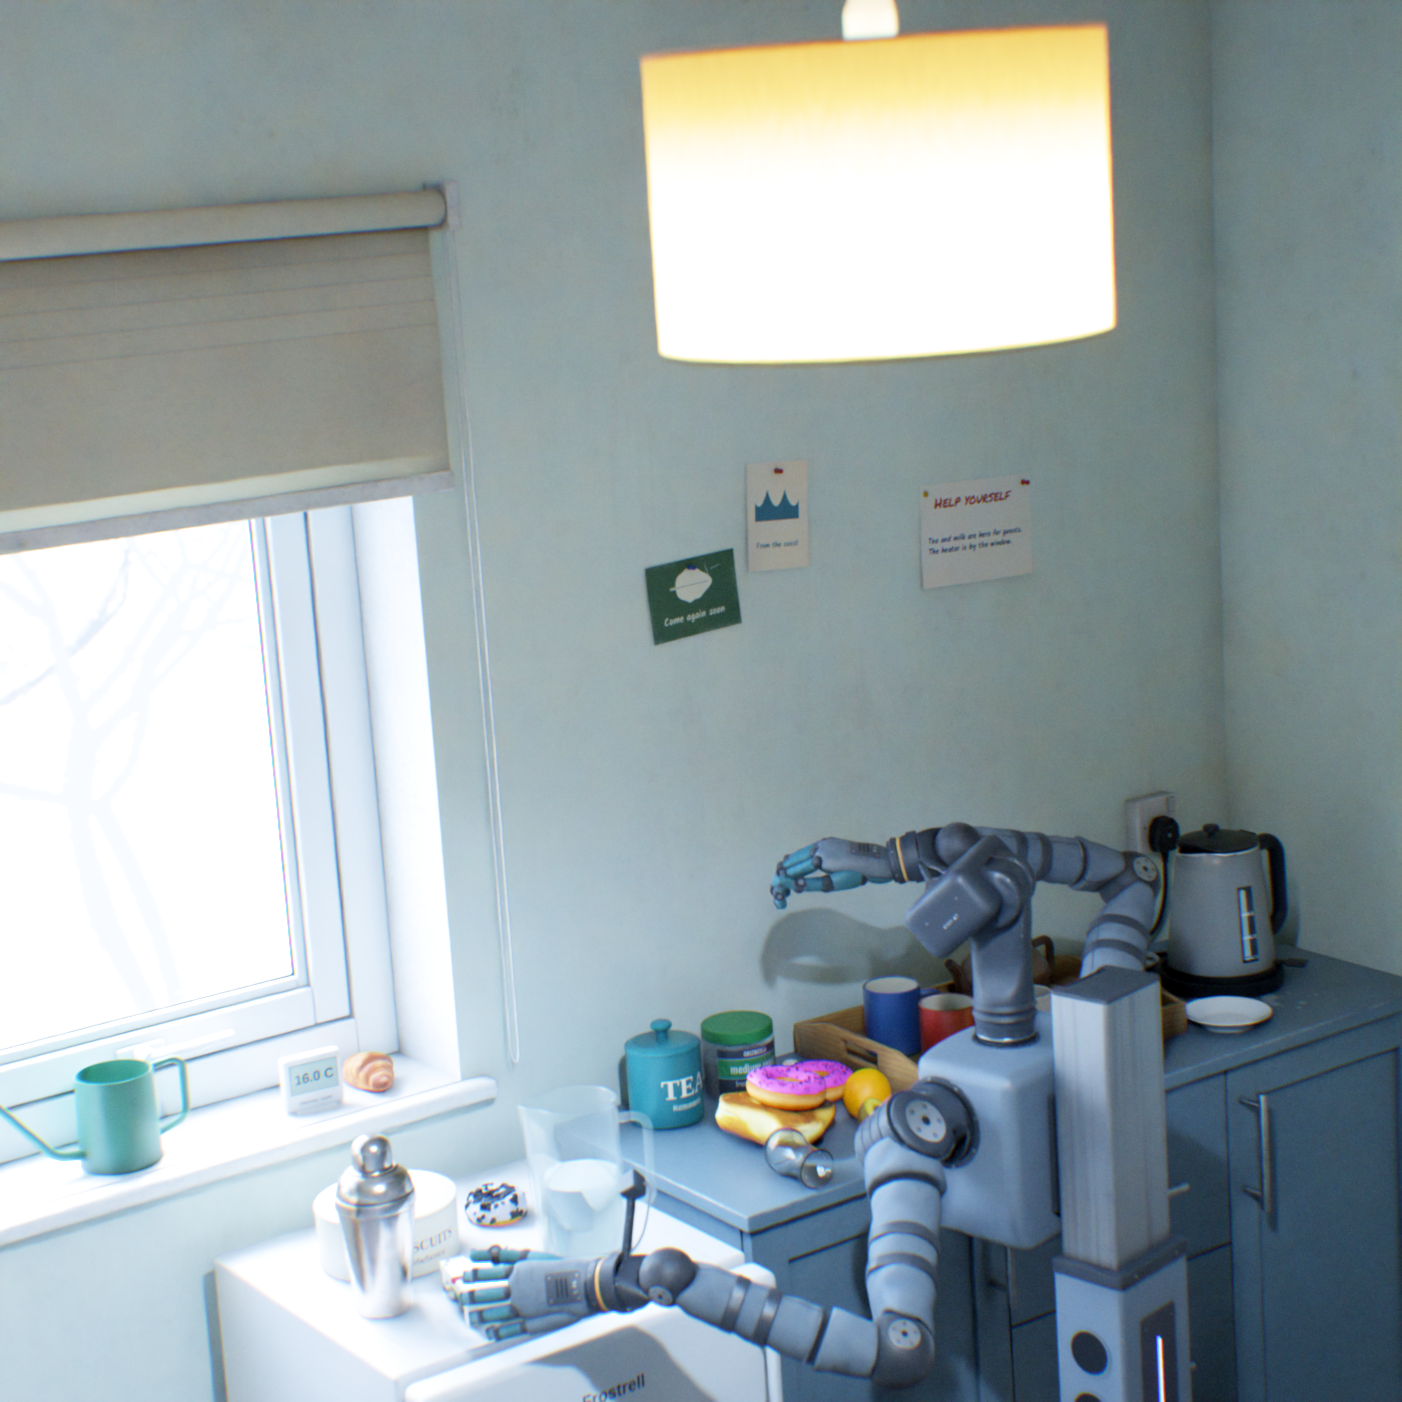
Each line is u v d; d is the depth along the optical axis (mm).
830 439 3864
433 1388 3027
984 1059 3205
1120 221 4125
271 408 3341
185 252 3256
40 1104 3485
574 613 3655
